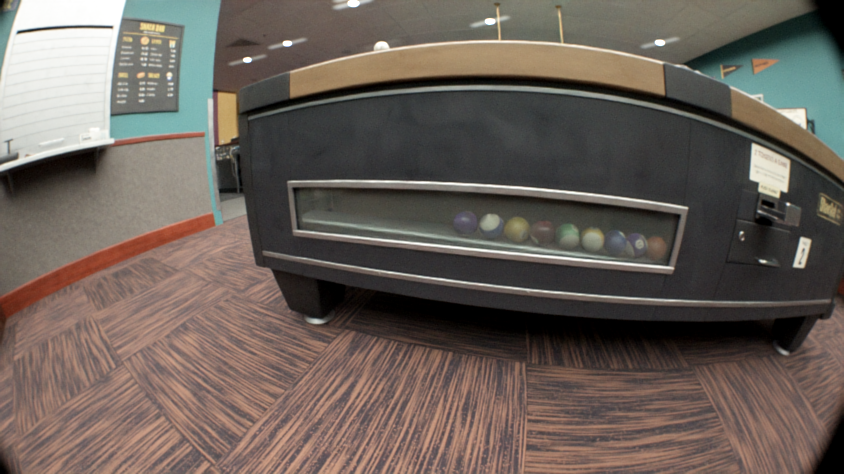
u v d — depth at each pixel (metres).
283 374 0.668
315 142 0.616
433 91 0.496
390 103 0.532
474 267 0.581
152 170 1.553
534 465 0.401
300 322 0.921
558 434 0.463
